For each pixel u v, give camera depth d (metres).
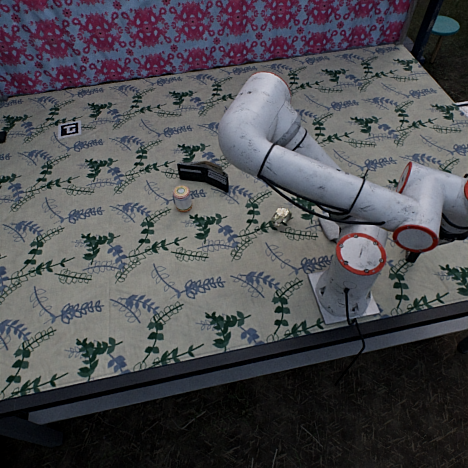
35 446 1.560
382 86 1.631
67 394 0.934
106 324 1.034
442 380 1.663
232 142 0.750
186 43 1.639
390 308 1.037
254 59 1.767
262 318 1.031
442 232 0.879
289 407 1.617
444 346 1.749
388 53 1.782
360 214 0.729
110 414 1.622
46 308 1.067
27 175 1.378
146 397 1.438
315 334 1.004
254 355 0.976
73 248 1.184
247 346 0.987
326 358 1.503
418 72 1.685
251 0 1.554
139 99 1.626
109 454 1.535
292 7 1.601
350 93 1.609
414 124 1.480
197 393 1.661
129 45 1.600
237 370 1.486
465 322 1.572
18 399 0.931
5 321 1.048
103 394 0.962
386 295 1.060
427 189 0.733
